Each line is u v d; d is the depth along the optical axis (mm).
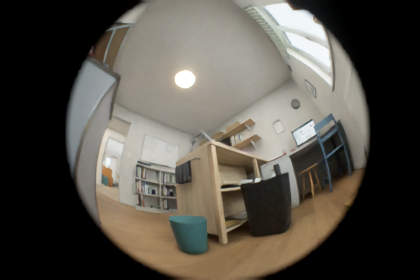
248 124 2321
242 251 248
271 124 2000
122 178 1285
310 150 1204
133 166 1644
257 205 568
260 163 1696
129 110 2048
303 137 1274
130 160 1645
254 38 1137
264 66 1659
